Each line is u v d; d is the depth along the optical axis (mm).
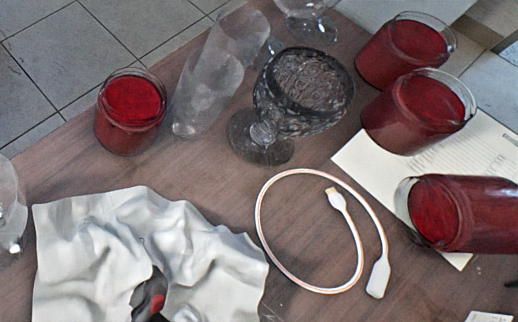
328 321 474
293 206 545
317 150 589
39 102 1639
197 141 595
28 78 1701
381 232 522
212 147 590
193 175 568
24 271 501
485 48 1799
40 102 1639
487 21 1754
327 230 529
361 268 501
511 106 1641
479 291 491
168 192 555
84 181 562
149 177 566
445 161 580
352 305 483
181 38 1820
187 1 1941
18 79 1698
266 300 485
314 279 498
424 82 561
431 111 537
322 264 507
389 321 474
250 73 660
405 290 492
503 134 603
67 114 1611
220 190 556
